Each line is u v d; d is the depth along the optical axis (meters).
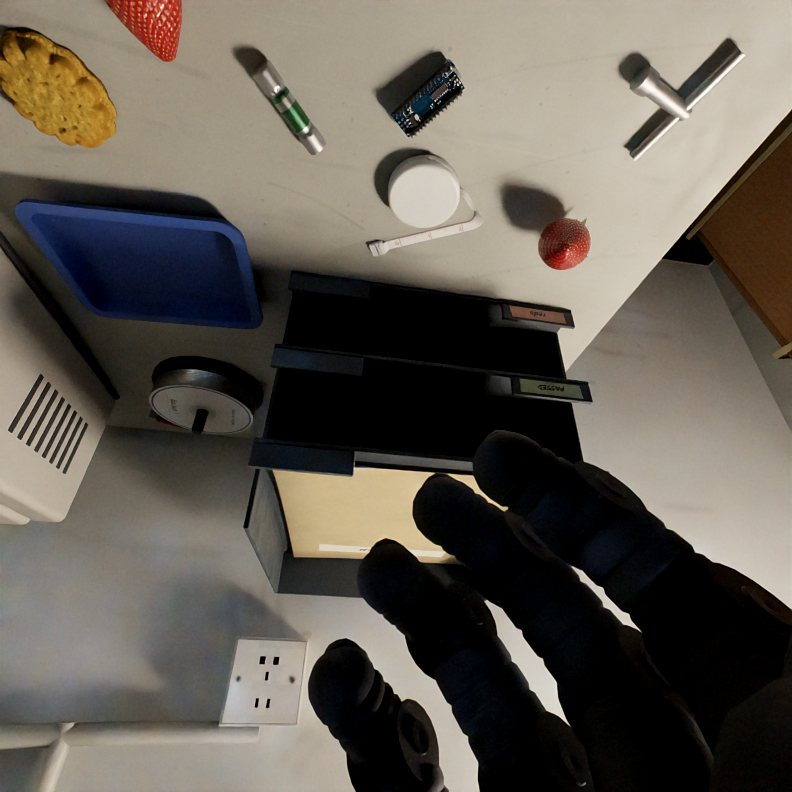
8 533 0.586
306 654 0.538
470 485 0.349
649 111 0.276
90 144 0.292
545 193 0.323
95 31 0.251
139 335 0.477
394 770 0.077
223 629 0.568
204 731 0.496
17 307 0.381
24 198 0.341
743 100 0.270
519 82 0.264
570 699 0.078
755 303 0.857
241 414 0.545
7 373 0.378
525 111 0.277
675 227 0.344
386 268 0.388
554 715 0.083
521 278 0.393
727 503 0.791
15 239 0.374
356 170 0.313
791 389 0.914
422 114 0.271
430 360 0.493
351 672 0.080
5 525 0.591
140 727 0.491
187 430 0.666
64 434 0.463
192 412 0.544
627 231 0.349
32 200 0.319
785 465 0.857
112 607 0.561
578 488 0.078
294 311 0.414
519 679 0.085
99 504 0.622
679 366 0.953
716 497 0.794
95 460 0.652
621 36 0.245
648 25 0.241
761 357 0.985
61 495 0.472
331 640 0.581
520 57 0.253
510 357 0.484
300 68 0.261
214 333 0.470
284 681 0.520
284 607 0.592
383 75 0.263
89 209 0.321
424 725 0.085
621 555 0.071
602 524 0.075
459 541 0.089
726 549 0.743
